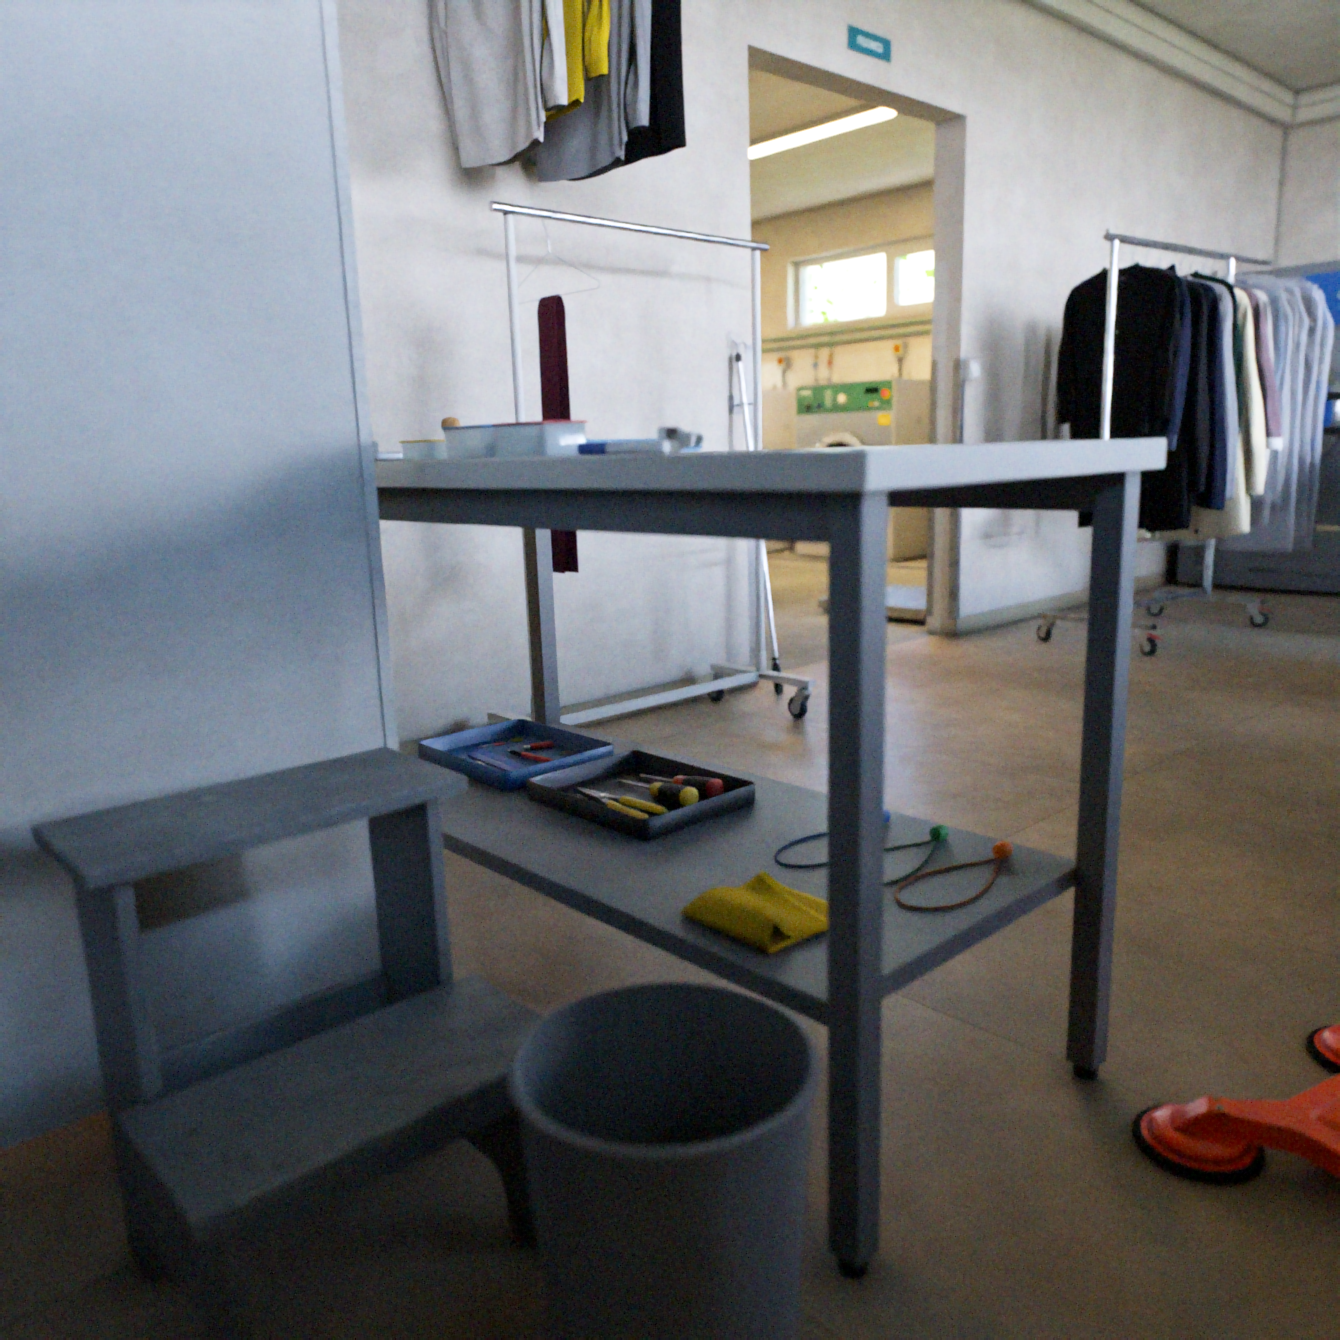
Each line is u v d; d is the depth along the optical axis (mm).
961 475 1018
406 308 2860
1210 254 4545
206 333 1253
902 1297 1105
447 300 2938
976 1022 1623
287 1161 955
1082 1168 1291
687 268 3502
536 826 1645
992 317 4723
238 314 1274
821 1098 1446
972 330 4633
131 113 1171
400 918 1316
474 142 2720
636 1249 841
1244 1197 1234
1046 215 4909
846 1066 1079
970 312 4606
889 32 4018
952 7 4251
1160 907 1997
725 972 1207
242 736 1344
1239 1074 1470
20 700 1173
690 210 3479
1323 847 2260
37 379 1144
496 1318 1094
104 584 1214
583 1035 1042
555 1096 1018
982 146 4507
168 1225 1053
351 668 1431
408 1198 1276
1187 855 2240
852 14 3870
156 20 1175
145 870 1002
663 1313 855
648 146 2840
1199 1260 1142
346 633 1420
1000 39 4494
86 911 1093
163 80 1188
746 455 1018
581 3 2545
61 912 1229
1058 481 1361
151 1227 1109
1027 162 4748
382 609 1448
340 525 1395
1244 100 6026
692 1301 854
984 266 4631
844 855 1036
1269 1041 1548
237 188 1255
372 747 1467
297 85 1285
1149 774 2782
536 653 2252
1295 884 2080
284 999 1429
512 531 3179
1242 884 2088
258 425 1307
